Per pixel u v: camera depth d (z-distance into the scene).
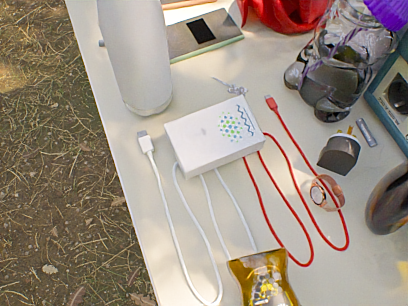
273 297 0.360
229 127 0.454
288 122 0.509
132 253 1.113
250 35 0.585
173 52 0.553
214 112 0.461
